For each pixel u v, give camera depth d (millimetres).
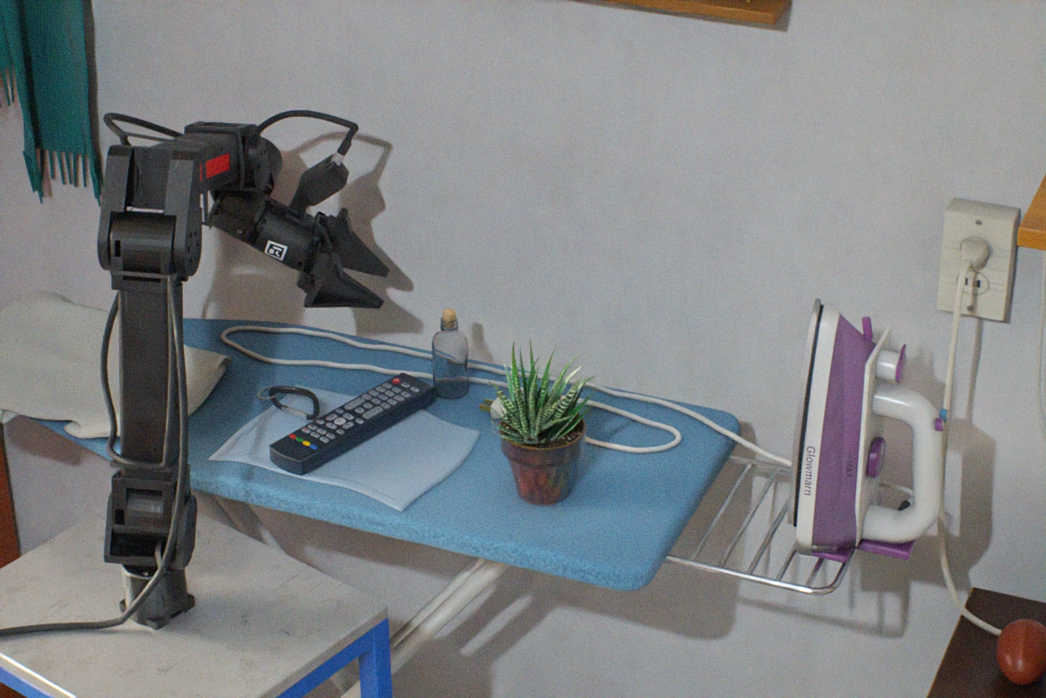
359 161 2571
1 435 3011
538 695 2853
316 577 2264
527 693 2859
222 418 2451
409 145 2534
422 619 2606
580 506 2296
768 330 2464
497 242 2549
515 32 2412
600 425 2431
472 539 2255
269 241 2379
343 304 2387
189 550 2183
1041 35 2185
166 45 2600
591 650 2783
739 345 2488
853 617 2602
